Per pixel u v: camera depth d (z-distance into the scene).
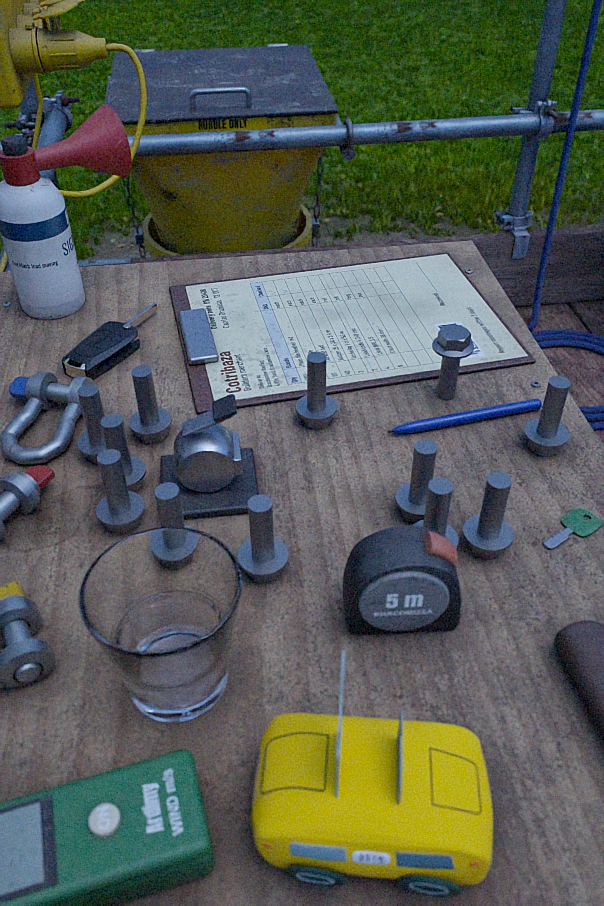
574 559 0.556
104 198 8.846
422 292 0.828
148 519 0.589
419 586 0.471
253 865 0.404
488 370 0.729
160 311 0.813
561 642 0.483
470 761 0.398
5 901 0.362
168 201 2.135
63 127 1.827
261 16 15.187
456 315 0.793
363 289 0.833
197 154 2.013
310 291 0.831
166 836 0.382
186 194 2.099
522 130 1.976
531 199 8.810
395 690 0.479
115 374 0.729
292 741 0.397
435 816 0.372
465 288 0.833
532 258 2.239
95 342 0.736
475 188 8.982
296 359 0.737
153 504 0.601
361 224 8.271
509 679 0.484
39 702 0.475
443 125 1.947
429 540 0.475
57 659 0.498
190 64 2.257
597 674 0.459
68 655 0.500
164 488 0.519
